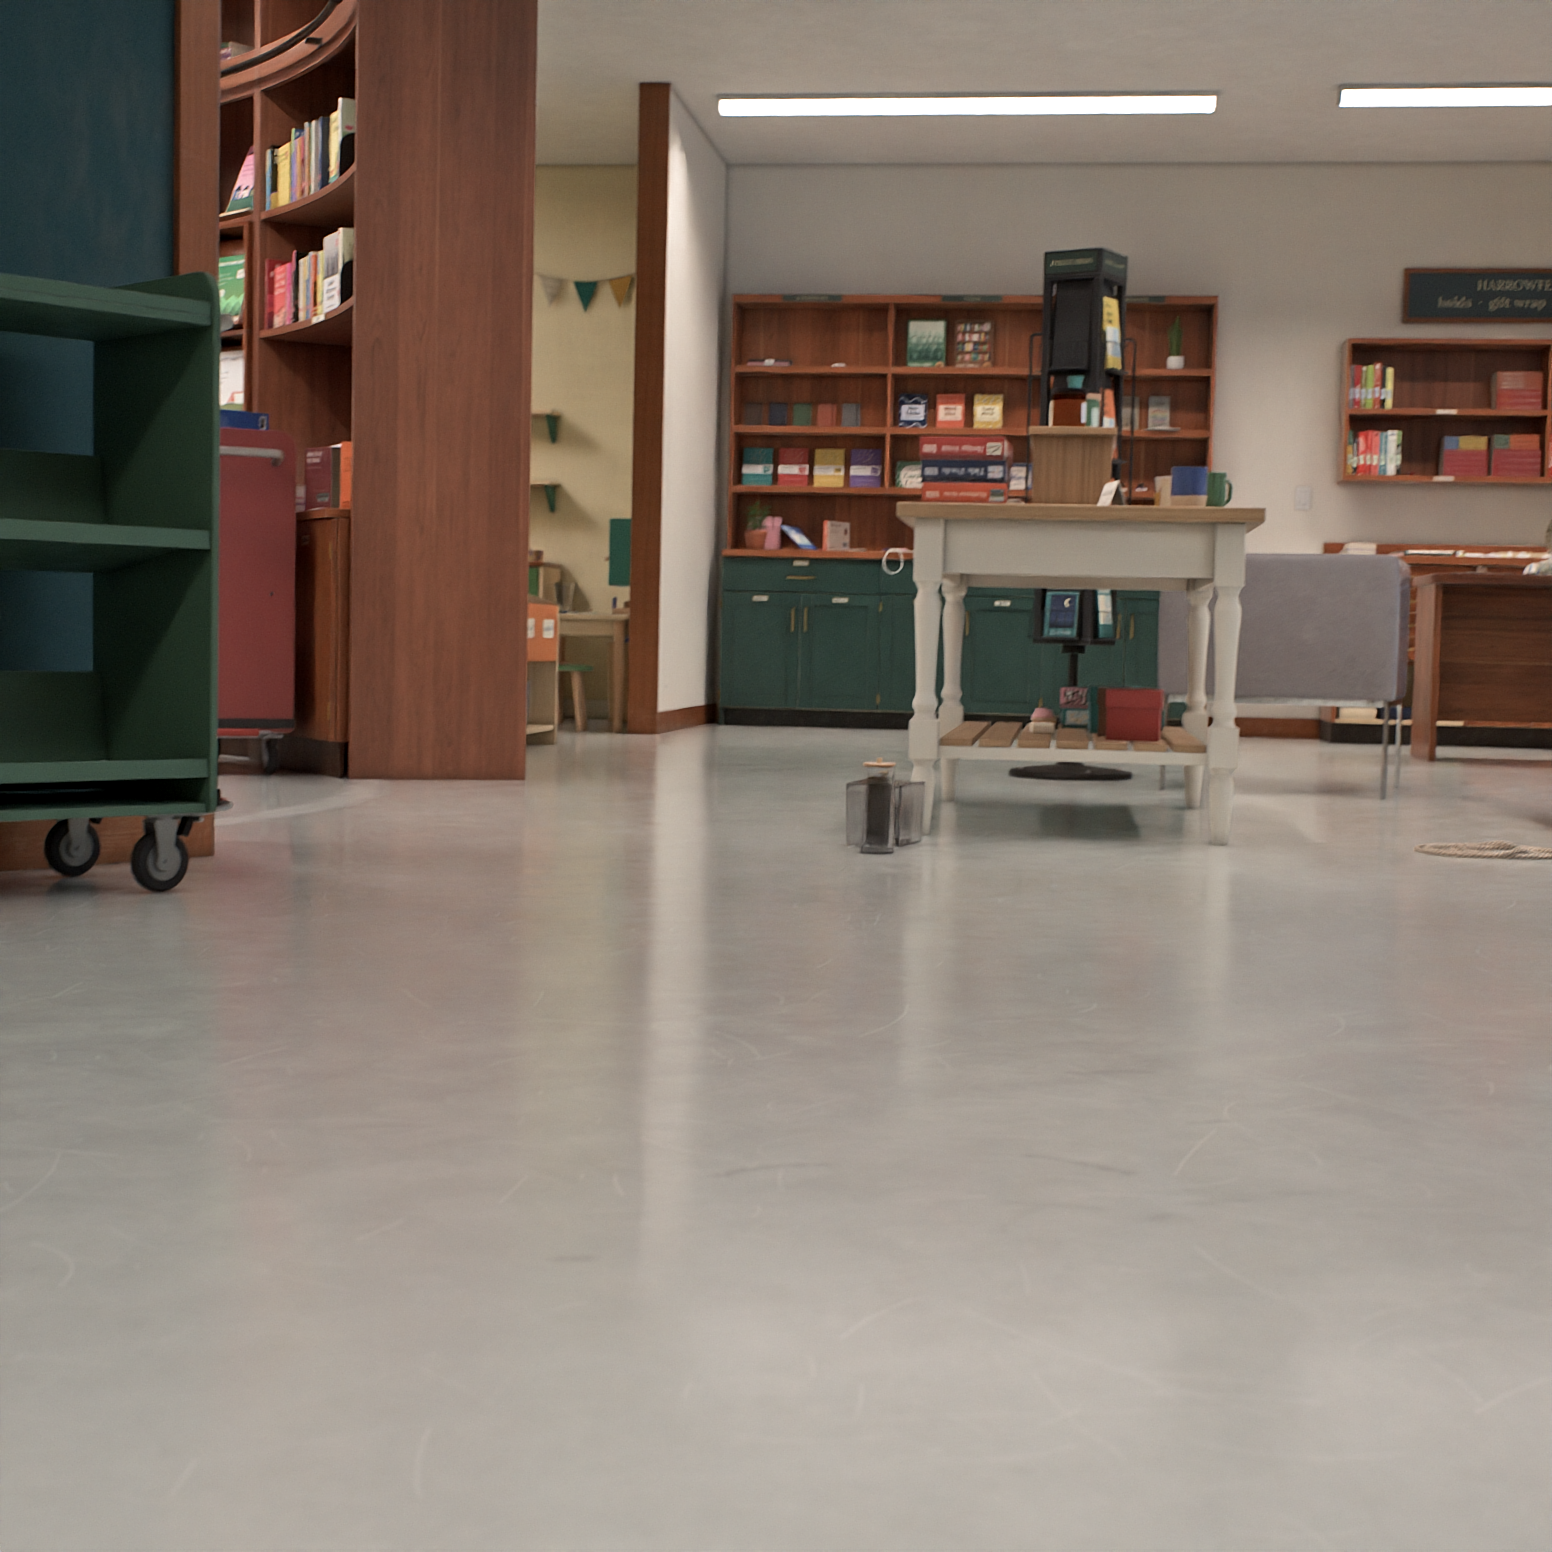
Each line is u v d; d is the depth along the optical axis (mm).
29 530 3485
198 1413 1258
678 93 10267
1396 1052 2489
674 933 3351
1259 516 4987
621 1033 2495
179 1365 1339
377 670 6666
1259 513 4986
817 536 11793
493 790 6331
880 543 11754
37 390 3975
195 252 4220
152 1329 1407
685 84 10098
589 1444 1224
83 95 4016
